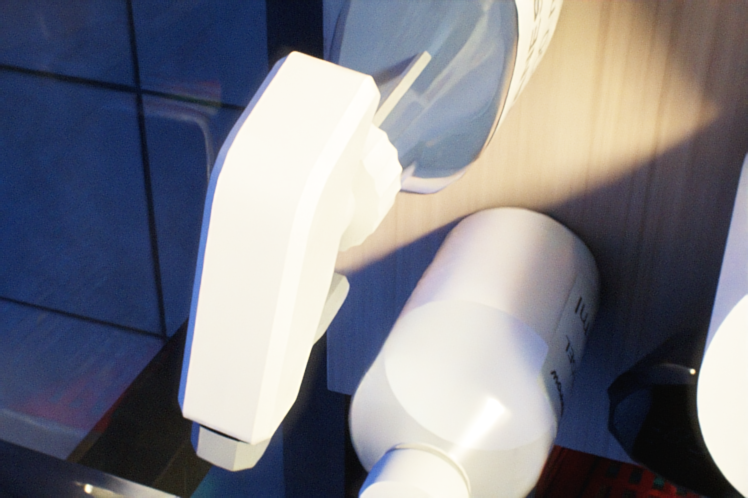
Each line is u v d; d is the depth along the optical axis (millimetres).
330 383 566
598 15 425
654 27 421
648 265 471
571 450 1243
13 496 90
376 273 522
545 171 466
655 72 429
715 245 456
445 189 486
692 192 448
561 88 445
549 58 441
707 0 409
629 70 432
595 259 478
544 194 471
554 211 474
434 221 496
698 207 451
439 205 491
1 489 92
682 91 429
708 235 455
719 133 432
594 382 510
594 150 454
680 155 442
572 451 1249
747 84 419
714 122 431
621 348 496
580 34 432
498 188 477
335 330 547
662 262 468
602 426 521
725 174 440
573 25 431
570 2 427
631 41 426
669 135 440
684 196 450
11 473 101
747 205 371
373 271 522
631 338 492
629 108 440
